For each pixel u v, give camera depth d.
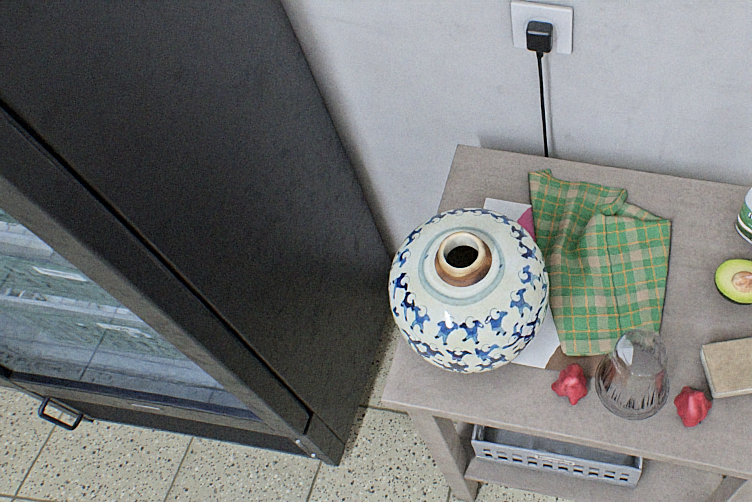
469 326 0.872
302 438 1.465
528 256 0.915
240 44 1.005
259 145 1.091
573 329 1.045
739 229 1.117
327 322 1.452
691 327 1.058
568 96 1.182
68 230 0.764
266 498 1.681
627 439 0.985
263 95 1.082
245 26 1.011
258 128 1.082
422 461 1.707
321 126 1.287
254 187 1.095
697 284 1.090
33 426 1.781
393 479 1.690
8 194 0.710
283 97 1.141
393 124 1.344
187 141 0.922
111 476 1.719
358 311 1.615
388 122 1.342
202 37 0.922
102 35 0.765
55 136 0.726
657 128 1.206
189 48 0.901
